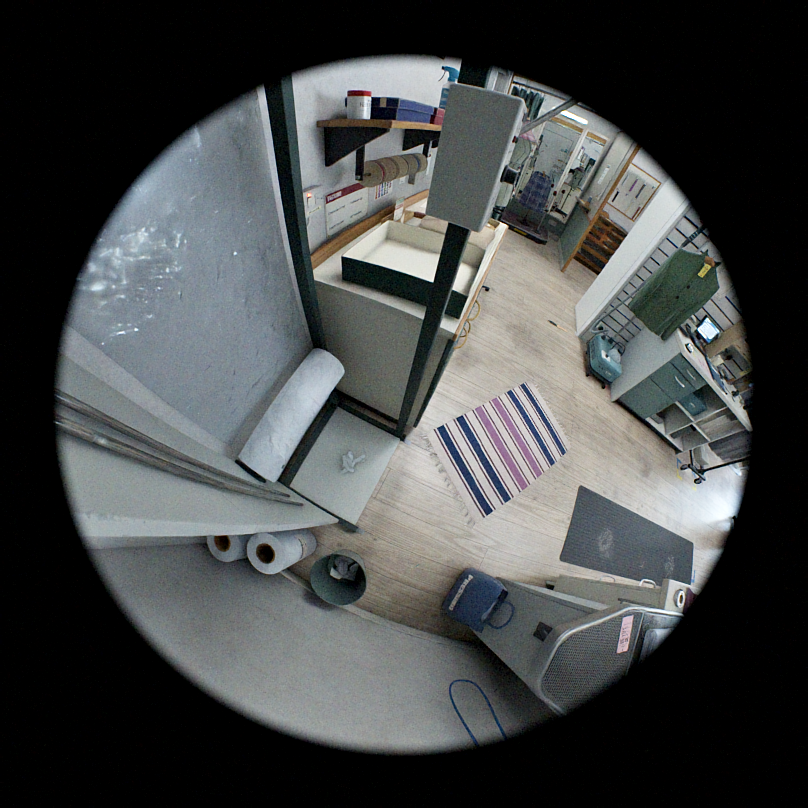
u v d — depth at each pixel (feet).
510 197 3.764
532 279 7.750
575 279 8.649
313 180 1.584
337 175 1.780
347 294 2.365
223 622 1.227
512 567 3.800
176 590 1.162
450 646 2.791
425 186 3.611
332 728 0.712
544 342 6.308
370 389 3.992
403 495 4.255
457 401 5.152
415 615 3.302
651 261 3.418
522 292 7.213
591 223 6.073
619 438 5.308
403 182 2.903
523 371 5.727
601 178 5.397
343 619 2.615
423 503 4.229
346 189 2.042
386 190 2.697
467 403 5.160
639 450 5.237
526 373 5.715
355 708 0.964
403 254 2.682
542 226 10.259
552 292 7.624
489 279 7.221
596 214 5.654
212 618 1.181
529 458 4.780
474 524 4.138
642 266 3.677
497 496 4.388
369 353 3.143
